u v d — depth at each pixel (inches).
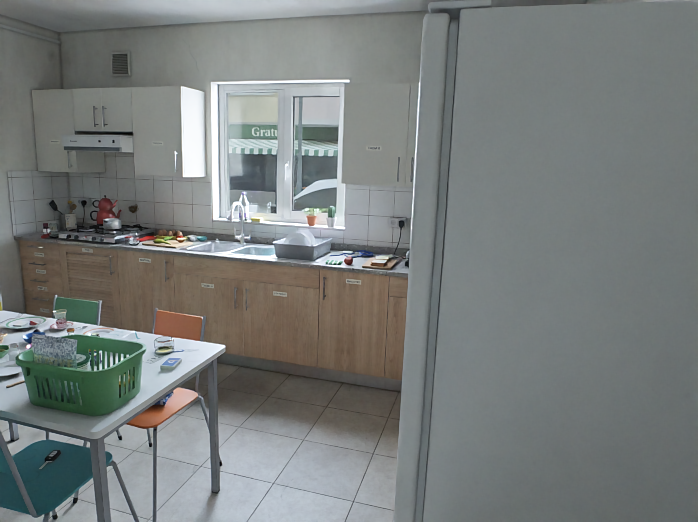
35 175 167.06
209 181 164.11
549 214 31.12
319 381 141.70
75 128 160.45
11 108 156.49
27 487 65.42
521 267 32.19
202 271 144.83
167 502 89.06
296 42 147.78
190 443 108.19
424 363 35.38
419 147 32.71
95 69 169.36
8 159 157.18
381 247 150.98
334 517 86.97
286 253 138.68
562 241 31.19
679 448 31.38
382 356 133.52
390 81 142.09
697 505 31.67
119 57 165.74
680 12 27.20
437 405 35.57
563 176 30.49
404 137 131.05
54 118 162.16
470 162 31.92
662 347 30.61
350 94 133.04
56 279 161.55
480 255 32.80
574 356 32.24
